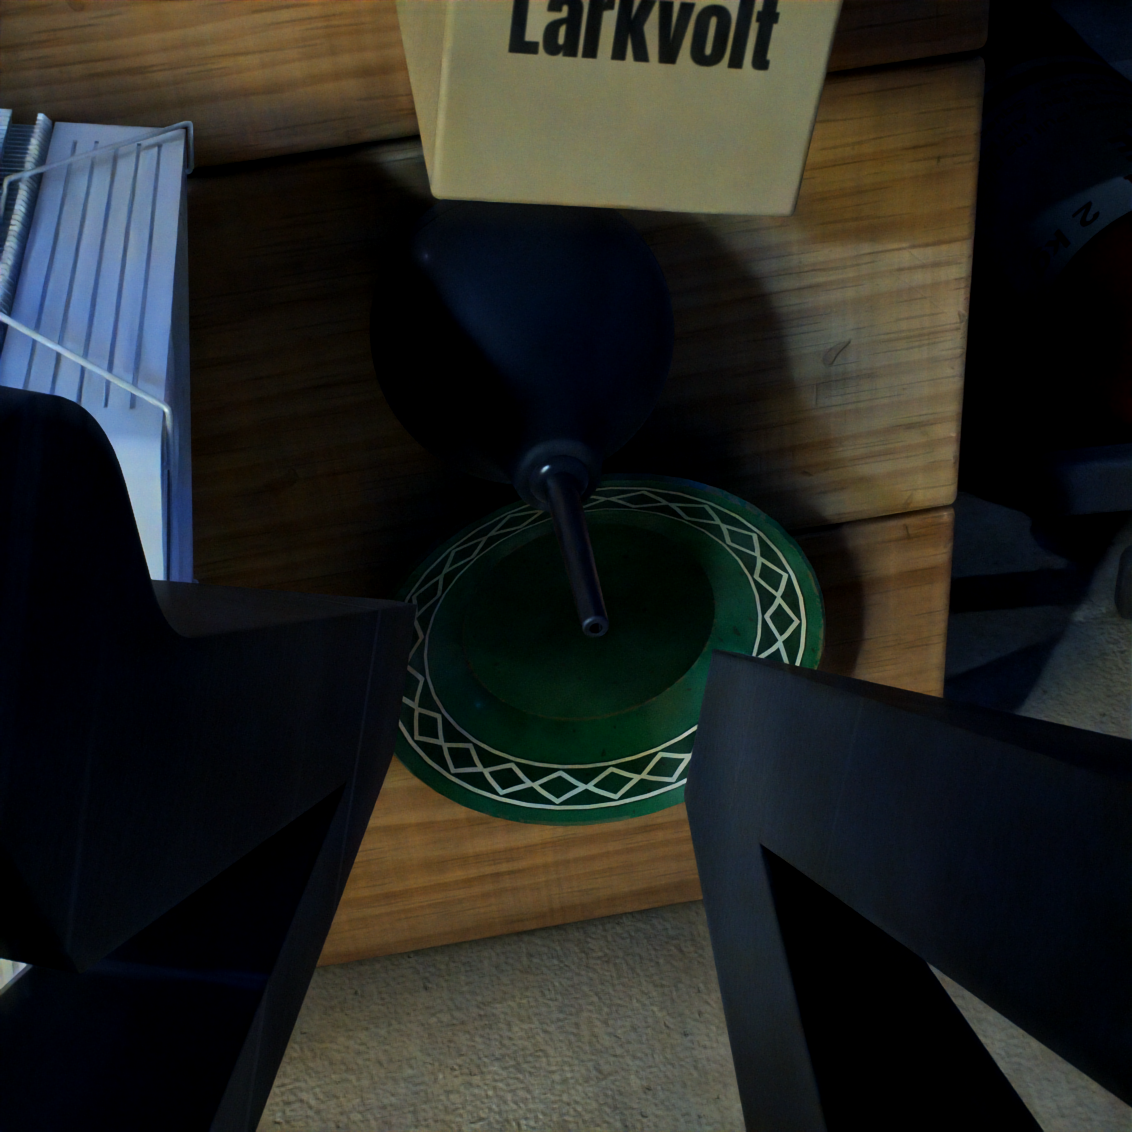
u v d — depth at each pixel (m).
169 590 0.075
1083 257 0.664
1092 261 0.661
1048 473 0.597
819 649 0.471
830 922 0.087
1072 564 0.692
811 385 0.442
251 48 0.365
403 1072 0.532
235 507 0.440
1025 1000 0.058
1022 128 0.731
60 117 0.369
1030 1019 0.058
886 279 0.425
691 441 0.448
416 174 0.389
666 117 0.266
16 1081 0.070
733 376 0.437
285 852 0.085
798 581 0.457
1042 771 0.059
